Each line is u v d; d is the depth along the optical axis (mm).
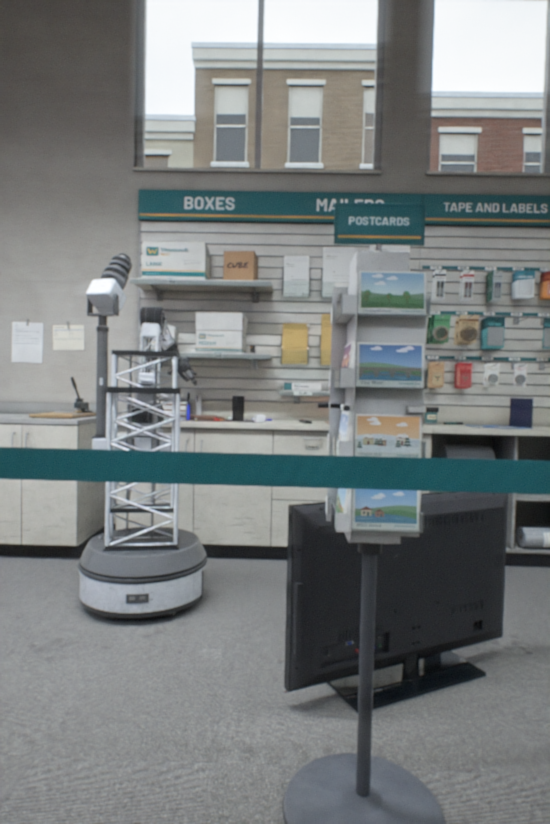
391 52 3545
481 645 2220
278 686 1876
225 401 3631
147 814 1298
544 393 3584
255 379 3622
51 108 3605
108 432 2405
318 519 1715
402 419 1212
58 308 3652
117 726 1633
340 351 1347
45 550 3242
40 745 1539
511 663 2076
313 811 1291
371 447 1208
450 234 3560
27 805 1317
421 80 3547
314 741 1584
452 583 1972
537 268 3554
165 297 3615
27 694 1792
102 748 1532
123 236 3625
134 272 3632
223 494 3226
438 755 1535
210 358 3623
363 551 1278
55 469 752
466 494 2030
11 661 2005
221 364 3623
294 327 3573
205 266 3343
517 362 3591
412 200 3526
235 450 3215
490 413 3596
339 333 1345
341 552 1748
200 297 3610
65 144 3612
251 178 3593
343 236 1272
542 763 1511
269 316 3605
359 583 1785
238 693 1827
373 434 1211
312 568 1705
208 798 1353
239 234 3589
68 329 3654
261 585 2851
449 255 3565
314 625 1713
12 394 3680
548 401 3585
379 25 3603
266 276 3595
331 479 744
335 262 3549
